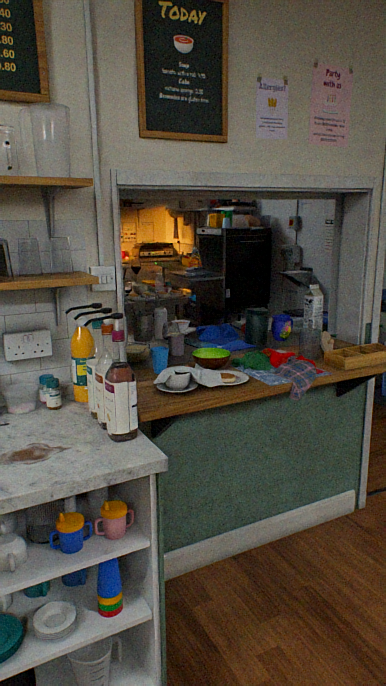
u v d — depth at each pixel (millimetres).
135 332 2533
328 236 4767
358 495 2668
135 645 1701
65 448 1383
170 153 1803
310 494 2504
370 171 2250
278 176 2012
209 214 5389
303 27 1946
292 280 5147
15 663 1343
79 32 1586
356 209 2340
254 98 1912
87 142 1664
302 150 2061
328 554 2333
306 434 2406
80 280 1545
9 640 1363
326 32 1998
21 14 1494
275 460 2348
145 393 1801
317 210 4859
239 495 2290
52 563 1354
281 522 2429
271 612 2001
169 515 2132
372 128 2205
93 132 1651
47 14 1536
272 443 2318
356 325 2425
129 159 1740
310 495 2506
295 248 5115
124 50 1659
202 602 2053
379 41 2125
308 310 2561
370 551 2353
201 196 2121
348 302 2453
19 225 1620
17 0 1482
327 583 2153
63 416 1603
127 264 7107
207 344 2453
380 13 2098
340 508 2607
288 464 2392
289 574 2207
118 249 1769
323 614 1990
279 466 2368
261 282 5507
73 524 1371
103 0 1600
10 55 1502
